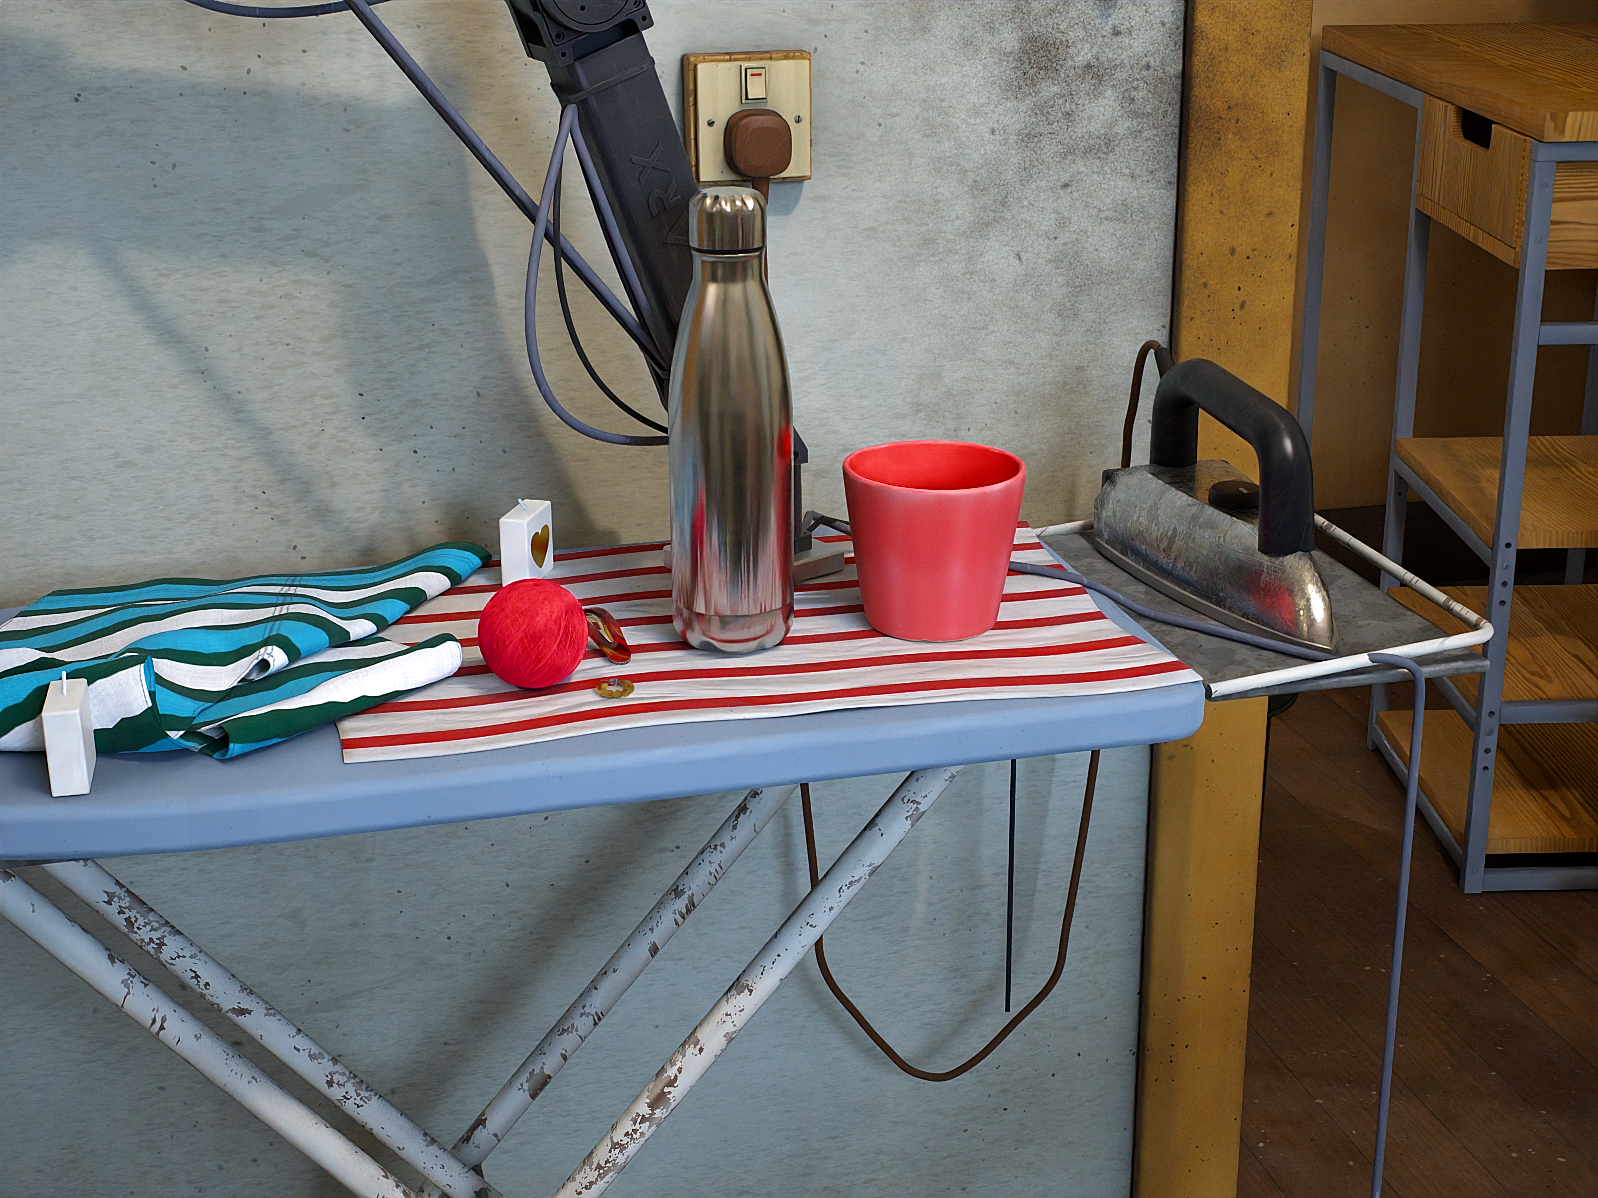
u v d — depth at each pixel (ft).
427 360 4.904
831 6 4.871
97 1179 5.343
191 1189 5.412
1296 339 12.352
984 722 3.873
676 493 4.066
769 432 3.997
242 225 4.716
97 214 4.638
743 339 3.942
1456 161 9.226
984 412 5.266
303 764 3.701
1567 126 8.219
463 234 4.835
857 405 5.183
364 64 4.672
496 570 4.620
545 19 3.987
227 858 5.162
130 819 3.562
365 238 4.787
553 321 4.945
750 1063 5.684
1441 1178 7.389
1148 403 5.363
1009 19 4.977
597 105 4.083
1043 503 5.380
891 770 3.858
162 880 5.141
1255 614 4.322
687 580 4.097
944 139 5.029
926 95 4.986
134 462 4.820
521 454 5.024
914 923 5.669
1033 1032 5.865
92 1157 5.321
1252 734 5.663
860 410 5.189
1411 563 12.928
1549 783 9.840
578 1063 5.562
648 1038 5.588
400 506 4.995
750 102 4.785
